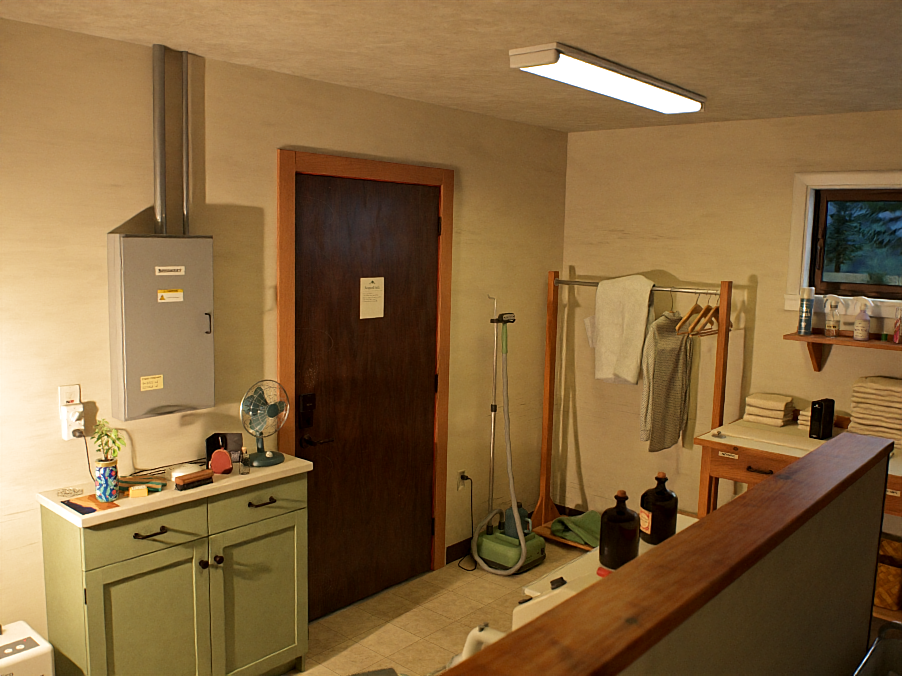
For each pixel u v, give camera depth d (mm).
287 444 3431
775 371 4128
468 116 4138
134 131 2791
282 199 3284
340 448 3690
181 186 2951
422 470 4141
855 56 2667
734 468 3570
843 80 3060
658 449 4228
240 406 3249
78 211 2671
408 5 2250
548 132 4694
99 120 2692
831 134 3854
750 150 4124
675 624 1169
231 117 3082
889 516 3809
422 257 3981
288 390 3407
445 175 4024
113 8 2319
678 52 2714
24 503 2627
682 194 4392
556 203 4829
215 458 2921
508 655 1029
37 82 2525
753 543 1436
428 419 4137
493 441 4357
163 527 2660
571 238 4890
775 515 1588
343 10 2314
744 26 2357
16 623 2533
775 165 4045
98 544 2497
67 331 2683
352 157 3570
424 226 3970
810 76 3014
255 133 3172
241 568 2940
